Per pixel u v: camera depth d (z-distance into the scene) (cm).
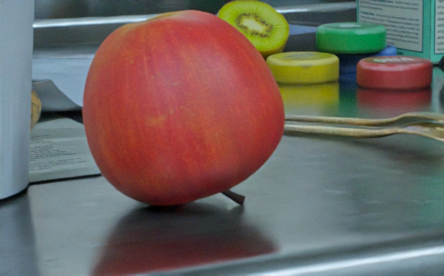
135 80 35.9
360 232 35.3
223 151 35.8
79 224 37.0
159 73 35.7
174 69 35.7
